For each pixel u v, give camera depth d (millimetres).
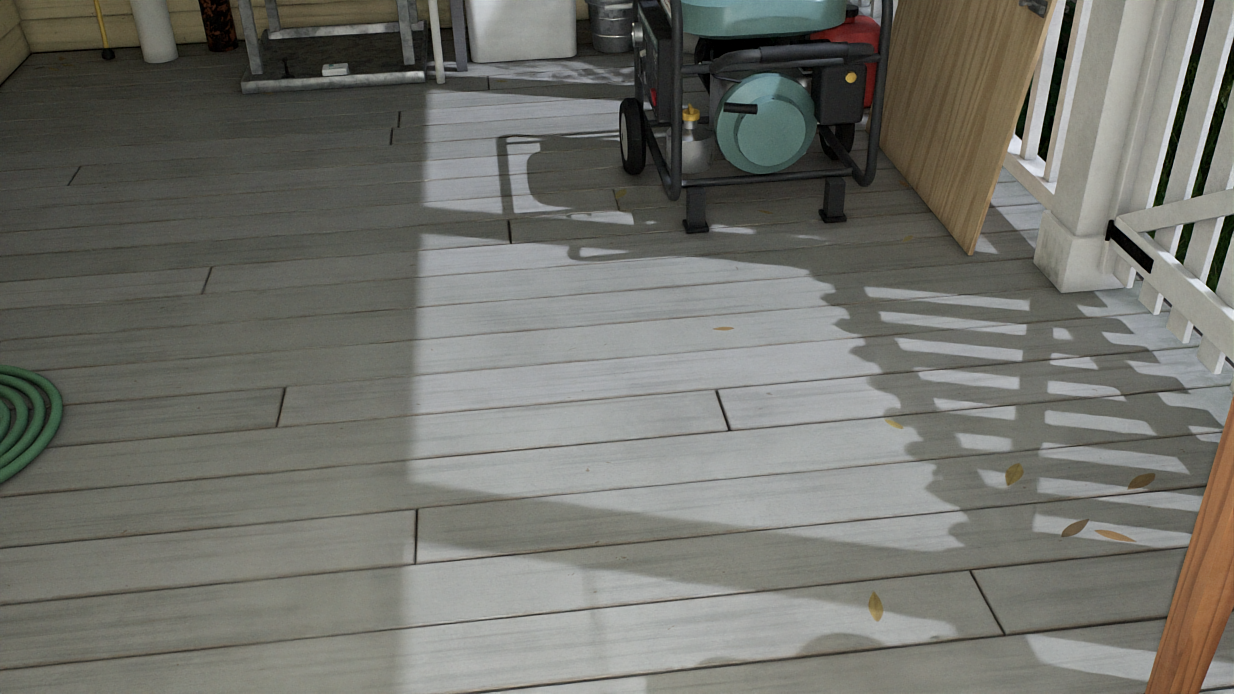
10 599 1784
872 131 2634
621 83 3680
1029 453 2025
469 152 3234
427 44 4069
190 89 3735
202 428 2152
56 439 2134
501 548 1853
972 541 1840
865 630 1685
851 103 2643
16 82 3835
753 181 2785
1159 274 2237
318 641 1694
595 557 1830
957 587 1754
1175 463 1992
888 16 2490
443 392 2232
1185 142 2154
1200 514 1254
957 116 2731
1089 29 2304
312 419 2167
